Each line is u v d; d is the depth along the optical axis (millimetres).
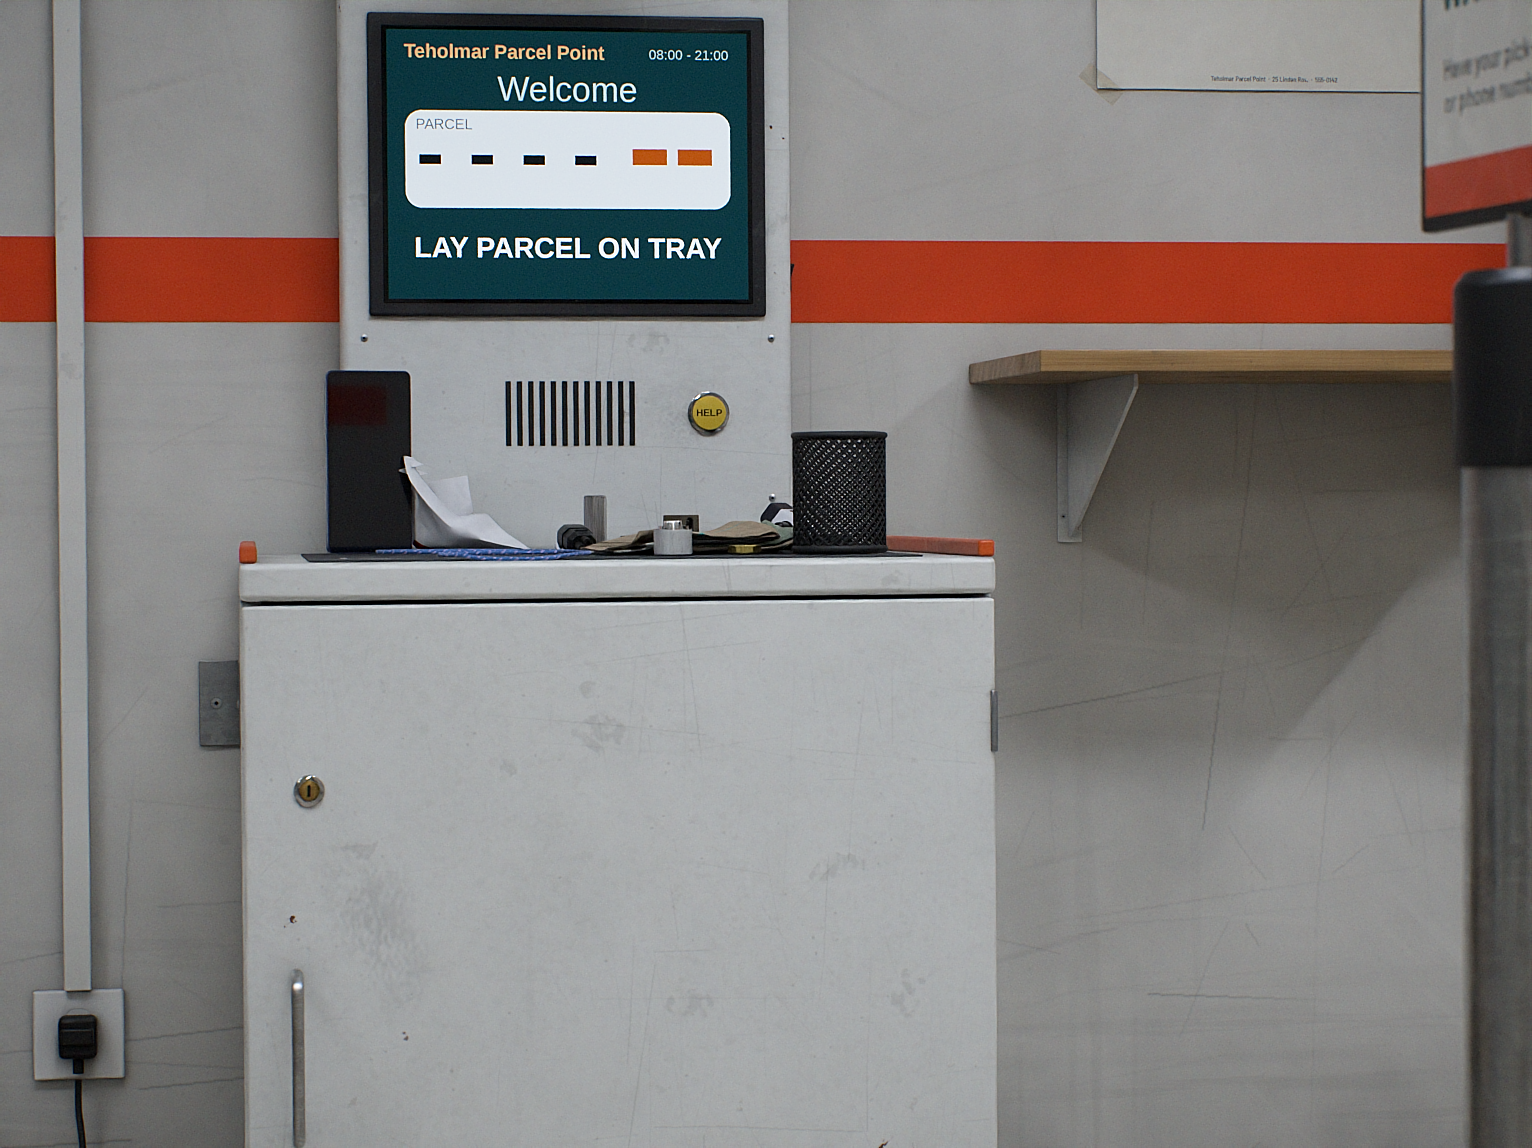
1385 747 3383
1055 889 3334
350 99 3119
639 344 3164
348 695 2682
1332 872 3377
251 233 3203
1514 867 1741
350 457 3033
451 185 3127
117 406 3187
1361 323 3371
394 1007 2692
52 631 3182
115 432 3187
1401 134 3374
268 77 3203
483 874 2701
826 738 2741
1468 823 1763
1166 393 3342
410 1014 2694
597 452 3160
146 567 3194
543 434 3151
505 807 2702
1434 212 1847
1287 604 3365
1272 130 3353
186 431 3197
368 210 3120
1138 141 3333
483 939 2702
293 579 2673
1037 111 3317
